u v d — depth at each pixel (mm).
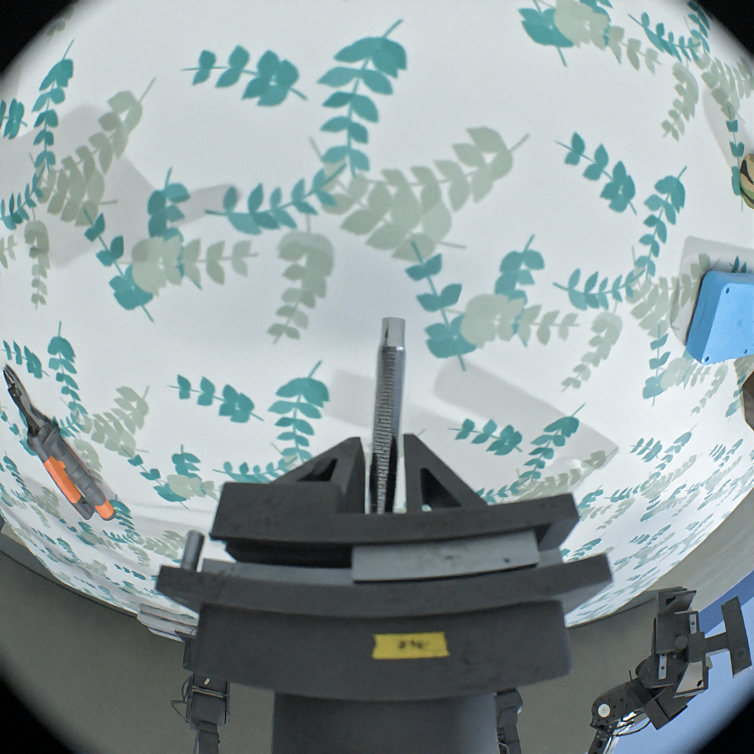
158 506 307
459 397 248
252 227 174
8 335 182
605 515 379
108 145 129
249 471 278
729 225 172
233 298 196
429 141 154
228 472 278
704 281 194
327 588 64
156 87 117
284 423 251
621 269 198
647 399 268
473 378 240
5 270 152
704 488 406
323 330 212
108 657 2711
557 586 58
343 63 127
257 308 201
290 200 168
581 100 136
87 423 241
